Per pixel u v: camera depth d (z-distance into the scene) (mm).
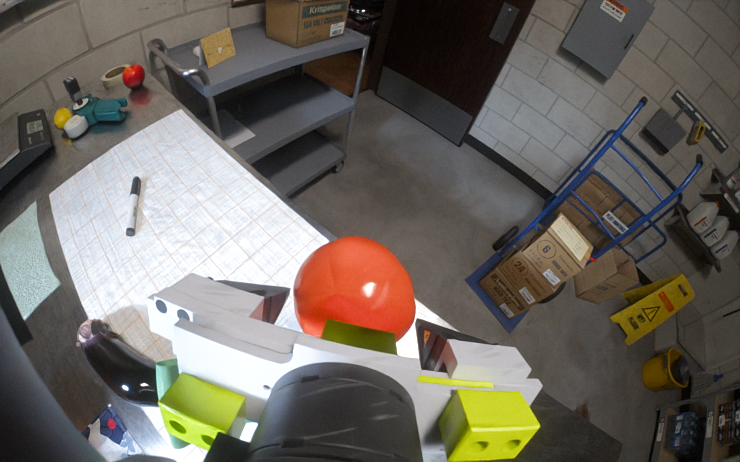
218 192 473
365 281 167
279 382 84
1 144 298
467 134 2169
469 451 74
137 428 227
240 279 395
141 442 218
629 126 1380
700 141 1049
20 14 243
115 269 338
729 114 809
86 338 226
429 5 1652
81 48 506
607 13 1016
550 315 1505
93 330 241
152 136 515
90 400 218
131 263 354
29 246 289
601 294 1524
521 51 1584
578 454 312
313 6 860
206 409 77
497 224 1845
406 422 72
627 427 1093
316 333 172
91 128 489
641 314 1389
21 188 337
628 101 1298
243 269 405
